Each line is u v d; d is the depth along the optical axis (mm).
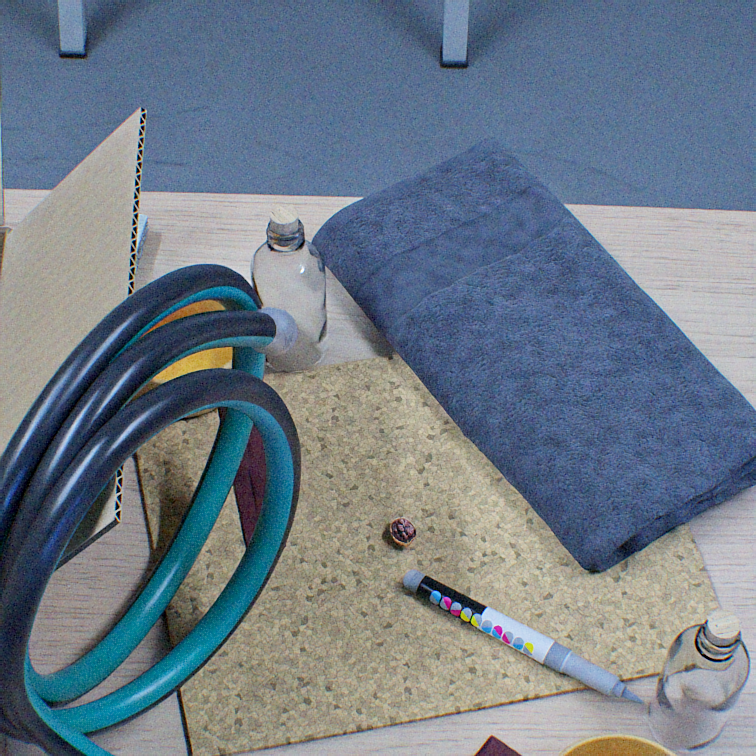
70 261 853
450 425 1018
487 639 943
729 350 1060
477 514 986
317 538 974
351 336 1056
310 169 2340
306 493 990
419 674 930
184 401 753
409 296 1036
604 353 1011
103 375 750
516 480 981
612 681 917
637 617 953
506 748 909
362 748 909
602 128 2400
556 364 1005
